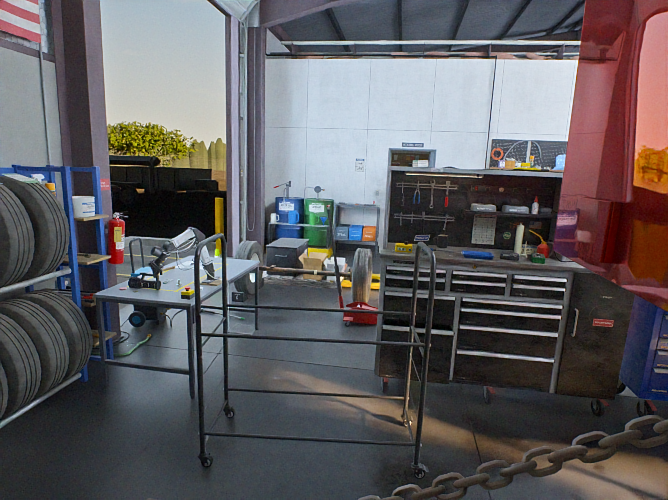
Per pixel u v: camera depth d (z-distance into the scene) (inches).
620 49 27.47
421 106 313.76
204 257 130.23
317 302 209.05
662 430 19.98
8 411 98.80
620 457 100.01
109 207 147.21
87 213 119.99
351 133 325.65
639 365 114.37
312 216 309.89
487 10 380.03
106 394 119.24
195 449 97.85
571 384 115.07
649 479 92.70
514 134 307.20
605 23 29.85
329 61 318.01
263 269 215.16
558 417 116.31
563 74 294.49
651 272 22.59
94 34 133.89
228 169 291.70
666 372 110.01
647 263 23.02
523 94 301.12
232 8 255.70
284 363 142.92
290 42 324.64
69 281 143.52
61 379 112.97
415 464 90.45
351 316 180.29
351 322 183.58
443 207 130.77
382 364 119.66
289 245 242.61
